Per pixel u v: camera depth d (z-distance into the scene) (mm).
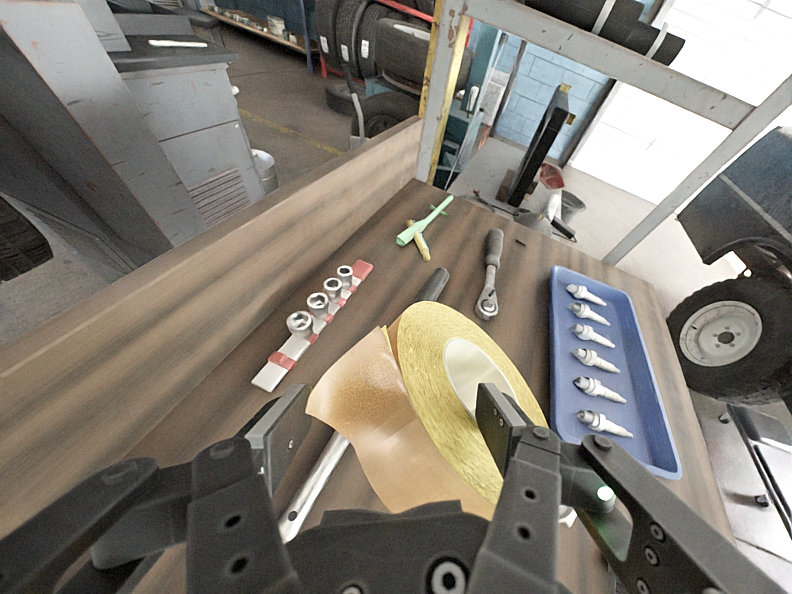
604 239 2533
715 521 275
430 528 50
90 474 172
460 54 882
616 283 515
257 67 2997
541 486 55
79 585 50
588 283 452
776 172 1344
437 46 427
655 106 2910
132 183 498
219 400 229
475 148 3126
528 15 370
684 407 364
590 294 438
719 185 1672
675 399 369
